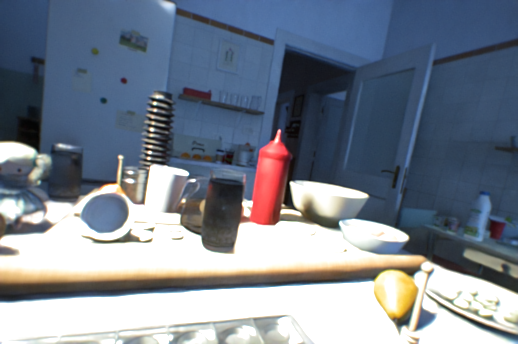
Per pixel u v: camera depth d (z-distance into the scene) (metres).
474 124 2.033
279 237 0.611
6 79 3.456
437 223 1.594
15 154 0.444
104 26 1.472
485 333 0.392
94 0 1.437
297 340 0.296
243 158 2.339
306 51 2.668
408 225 1.969
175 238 0.489
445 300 0.459
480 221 1.392
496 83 1.927
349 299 0.425
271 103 2.611
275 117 5.904
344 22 2.746
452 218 1.613
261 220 0.680
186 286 0.386
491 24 1.997
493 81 1.946
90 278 0.325
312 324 0.346
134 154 1.635
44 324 0.274
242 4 2.372
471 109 2.064
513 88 1.830
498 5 1.967
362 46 2.868
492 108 1.934
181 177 0.629
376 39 2.914
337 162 3.070
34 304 0.301
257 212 0.683
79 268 0.323
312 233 0.668
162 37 1.579
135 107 1.593
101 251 0.406
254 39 2.459
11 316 0.278
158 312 0.321
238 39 2.412
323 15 2.654
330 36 2.719
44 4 3.459
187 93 2.186
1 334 0.254
